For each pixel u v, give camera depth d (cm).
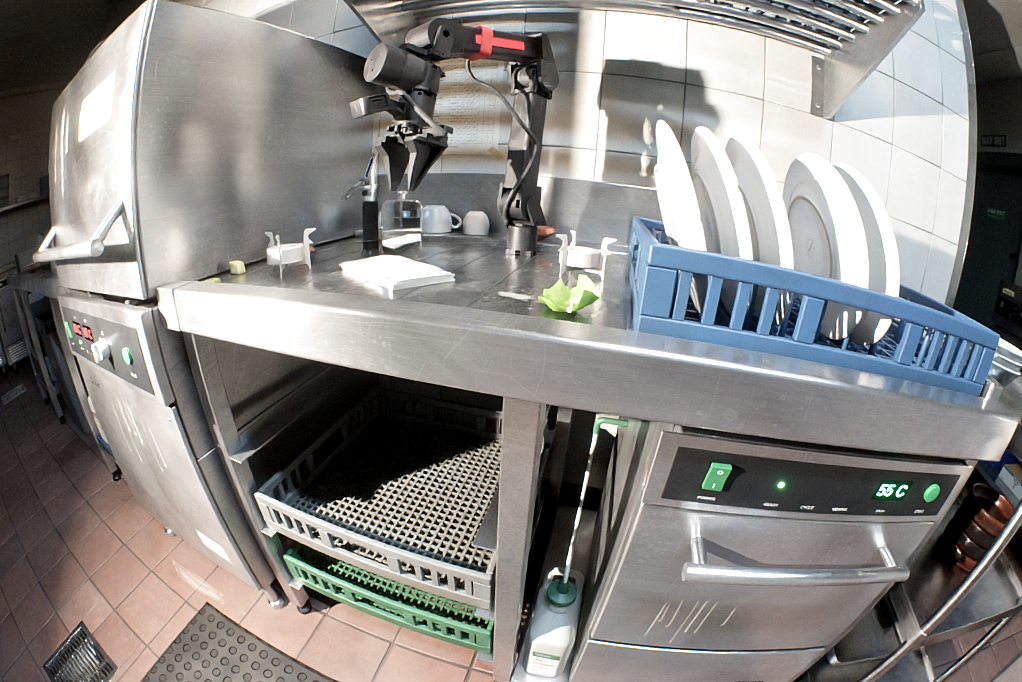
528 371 35.6
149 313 44.9
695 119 80.4
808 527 38.2
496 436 105.8
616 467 78.5
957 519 46.2
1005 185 120.1
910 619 35.7
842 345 39.1
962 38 39.3
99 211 39.8
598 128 87.2
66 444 110.8
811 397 30.2
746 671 53.2
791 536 39.2
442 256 74.6
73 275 49.8
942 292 75.6
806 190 38.0
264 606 82.4
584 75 82.0
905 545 35.9
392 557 60.8
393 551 59.8
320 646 76.2
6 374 140.2
